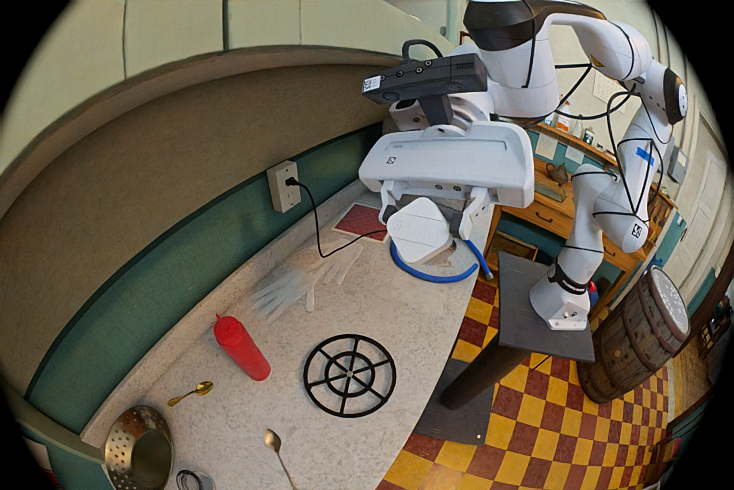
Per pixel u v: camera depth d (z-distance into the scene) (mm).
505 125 184
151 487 179
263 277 641
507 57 167
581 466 593
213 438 322
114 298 291
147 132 264
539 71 162
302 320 547
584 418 851
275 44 106
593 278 1525
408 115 277
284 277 637
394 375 435
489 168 190
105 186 229
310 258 697
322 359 477
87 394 210
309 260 691
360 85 708
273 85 446
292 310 566
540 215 1166
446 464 879
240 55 109
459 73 150
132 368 340
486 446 919
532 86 183
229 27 76
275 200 597
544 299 508
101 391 251
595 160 1084
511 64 173
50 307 149
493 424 1011
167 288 408
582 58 708
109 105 71
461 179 205
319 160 706
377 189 297
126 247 300
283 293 598
